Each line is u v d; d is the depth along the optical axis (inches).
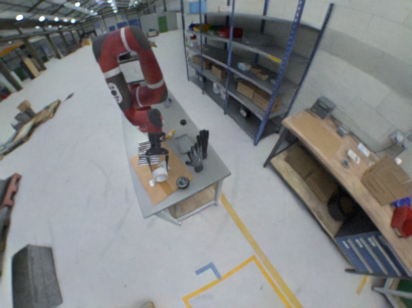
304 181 60.28
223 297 38.26
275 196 64.45
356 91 37.30
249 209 60.95
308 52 47.38
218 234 54.27
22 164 68.79
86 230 49.56
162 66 169.25
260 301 36.46
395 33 16.90
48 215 49.67
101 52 14.84
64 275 34.06
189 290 39.77
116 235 50.67
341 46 34.01
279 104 68.23
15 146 78.58
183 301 36.83
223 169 33.94
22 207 48.17
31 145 82.98
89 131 92.00
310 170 63.95
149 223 55.79
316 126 46.09
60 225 48.07
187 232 54.49
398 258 17.37
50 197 56.41
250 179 70.35
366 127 38.73
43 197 55.49
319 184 53.75
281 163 66.66
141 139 39.58
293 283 39.50
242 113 92.10
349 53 32.84
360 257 29.98
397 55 19.36
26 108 94.17
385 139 32.66
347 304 28.76
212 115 100.40
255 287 40.22
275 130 85.90
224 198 64.31
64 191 60.27
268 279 41.80
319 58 44.56
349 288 32.88
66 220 50.42
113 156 77.53
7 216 41.59
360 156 37.58
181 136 39.79
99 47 14.13
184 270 44.69
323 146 40.00
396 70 21.53
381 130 33.28
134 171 32.99
